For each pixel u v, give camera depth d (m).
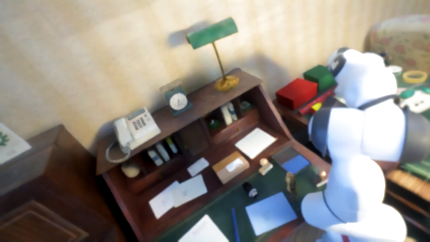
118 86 0.989
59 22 0.795
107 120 1.034
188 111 0.989
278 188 0.845
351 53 0.713
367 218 0.493
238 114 1.174
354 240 0.622
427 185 0.958
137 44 0.948
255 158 1.003
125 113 1.060
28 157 0.758
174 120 0.964
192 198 0.930
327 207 0.545
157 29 0.958
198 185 0.977
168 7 0.939
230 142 1.142
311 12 1.320
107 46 0.897
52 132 0.873
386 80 0.435
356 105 0.457
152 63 1.014
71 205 0.745
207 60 1.140
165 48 1.011
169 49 1.022
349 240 0.642
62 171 0.748
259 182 0.893
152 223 0.894
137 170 1.026
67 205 0.744
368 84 0.441
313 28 1.385
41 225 0.732
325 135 0.457
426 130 0.377
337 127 0.443
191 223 0.840
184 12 0.979
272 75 1.401
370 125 0.412
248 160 1.006
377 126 0.406
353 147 0.432
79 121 0.977
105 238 0.847
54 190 0.694
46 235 0.757
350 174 0.427
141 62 0.989
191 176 1.036
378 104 0.438
